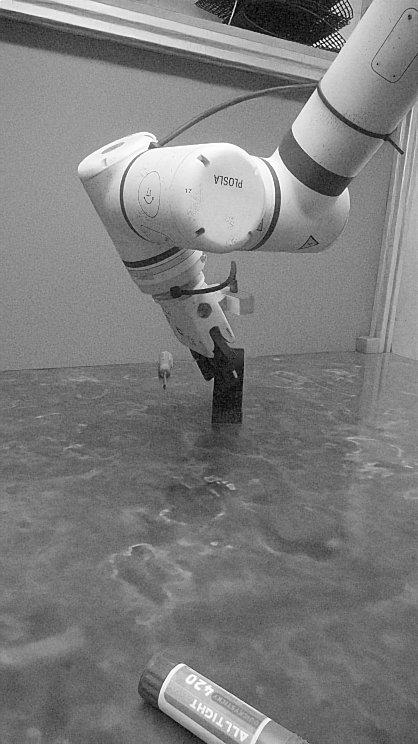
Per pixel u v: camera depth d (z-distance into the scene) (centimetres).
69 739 26.8
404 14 42.0
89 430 68.4
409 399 90.6
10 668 30.9
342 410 82.5
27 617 35.1
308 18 115.6
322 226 58.8
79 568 40.4
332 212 58.7
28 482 53.6
